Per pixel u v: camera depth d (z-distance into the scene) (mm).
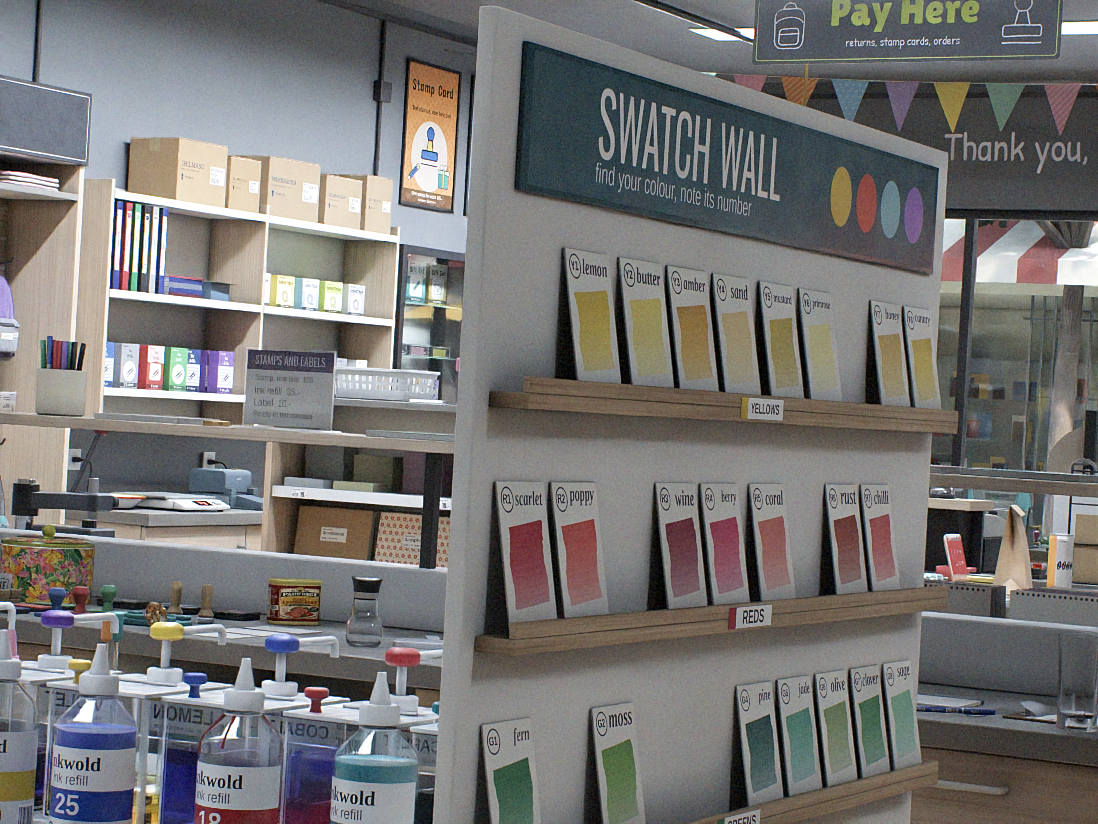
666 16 11254
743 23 11328
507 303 1996
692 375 2242
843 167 2542
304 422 5284
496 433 1992
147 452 9983
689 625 2225
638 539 2210
